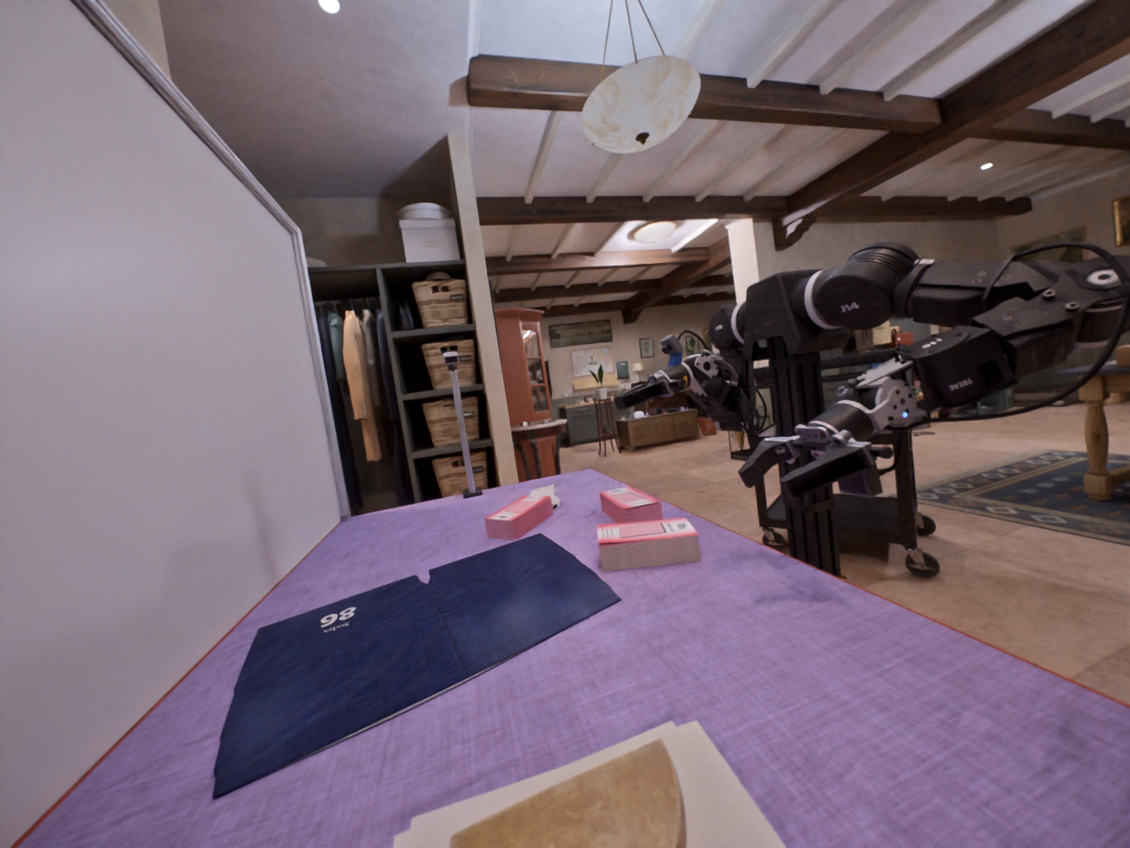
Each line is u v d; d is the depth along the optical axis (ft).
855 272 1.752
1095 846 0.626
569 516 2.788
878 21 6.334
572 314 24.477
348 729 1.113
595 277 19.079
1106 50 6.437
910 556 5.567
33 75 1.252
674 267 19.309
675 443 19.717
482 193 9.968
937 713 0.908
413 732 1.082
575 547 2.218
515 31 5.661
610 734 0.988
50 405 1.159
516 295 18.963
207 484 1.826
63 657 1.080
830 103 7.774
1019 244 16.707
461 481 7.855
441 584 1.971
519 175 9.402
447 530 2.871
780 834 0.720
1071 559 5.362
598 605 1.575
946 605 4.848
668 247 16.202
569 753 0.952
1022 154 11.968
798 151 10.082
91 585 1.196
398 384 7.280
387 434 9.013
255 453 2.301
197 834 0.871
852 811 0.738
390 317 7.477
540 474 8.724
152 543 1.456
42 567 1.066
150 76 1.814
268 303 2.799
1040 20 6.711
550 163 9.093
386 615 1.734
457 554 2.371
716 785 0.766
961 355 1.373
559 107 6.596
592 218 11.070
